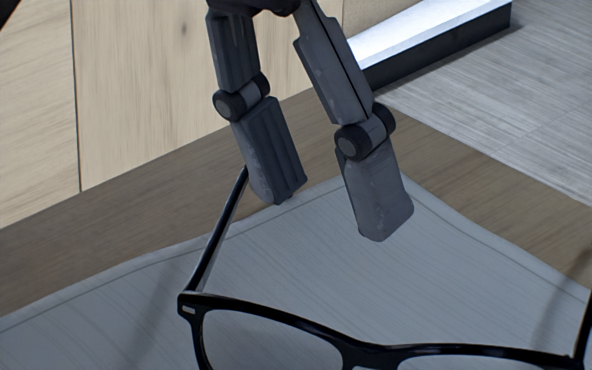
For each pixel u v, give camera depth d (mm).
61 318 657
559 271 693
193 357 638
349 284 679
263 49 2338
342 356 584
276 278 683
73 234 708
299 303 667
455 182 750
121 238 706
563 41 2838
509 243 706
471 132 2575
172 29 2195
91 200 730
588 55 2797
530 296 676
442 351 573
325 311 662
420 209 728
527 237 714
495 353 571
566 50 2810
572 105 2653
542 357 571
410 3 2683
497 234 716
